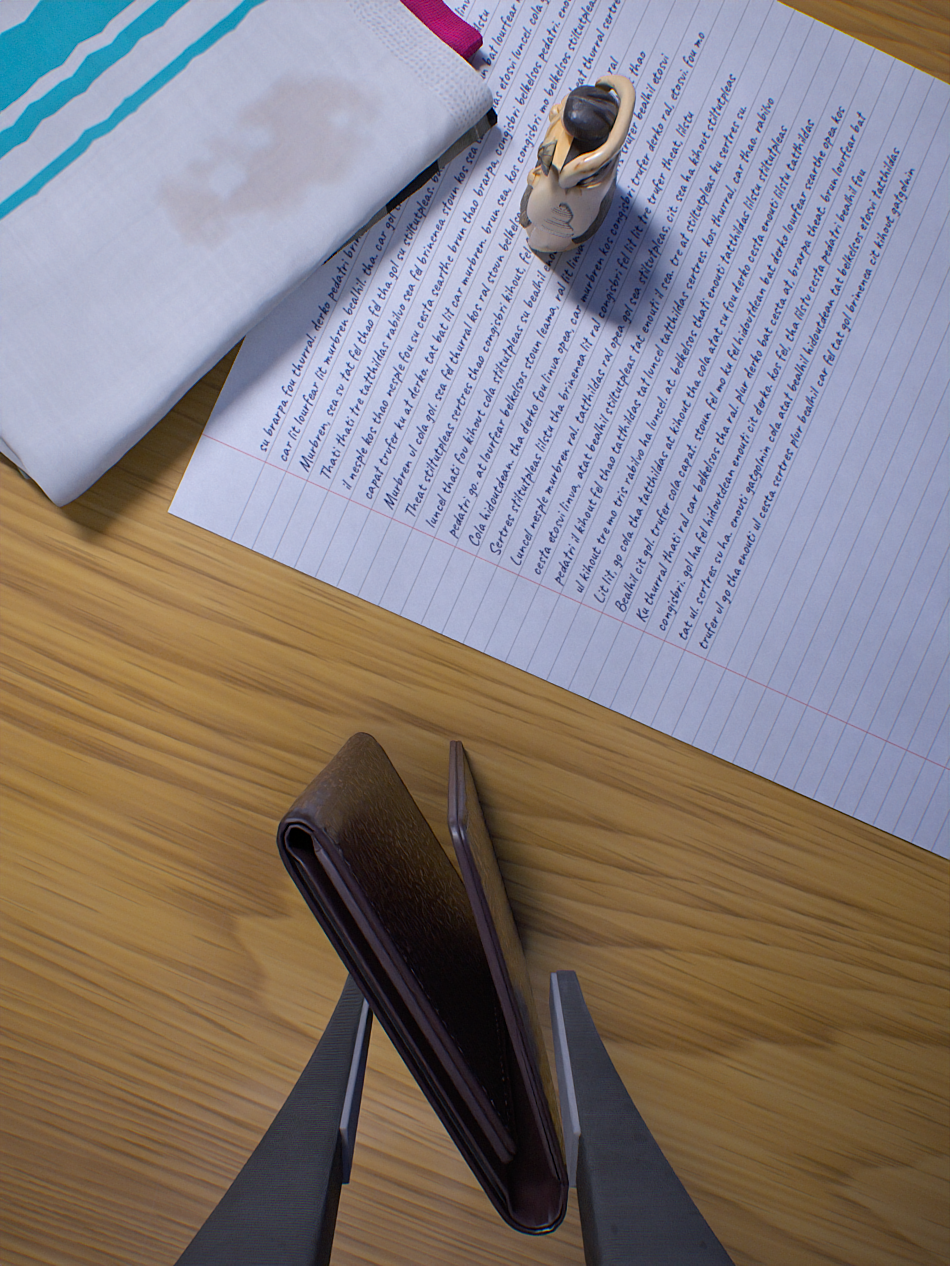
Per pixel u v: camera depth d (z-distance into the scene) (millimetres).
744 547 251
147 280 231
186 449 247
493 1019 186
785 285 249
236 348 247
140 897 250
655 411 249
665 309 249
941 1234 257
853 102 248
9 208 232
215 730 249
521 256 247
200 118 233
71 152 232
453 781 179
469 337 248
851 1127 256
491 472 249
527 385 248
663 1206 116
